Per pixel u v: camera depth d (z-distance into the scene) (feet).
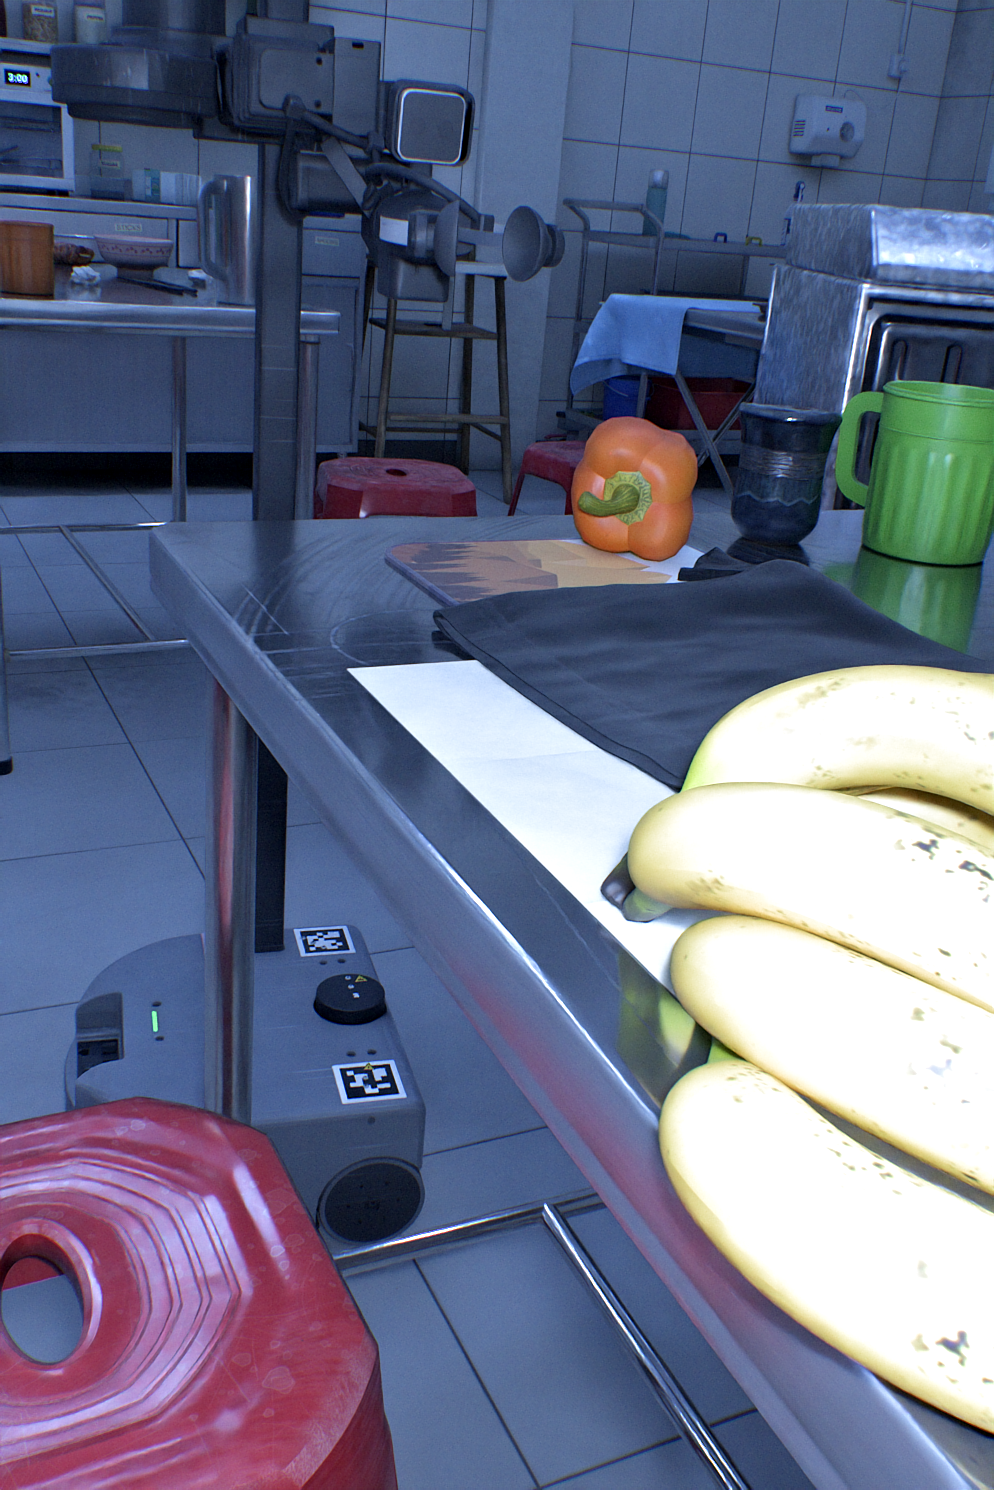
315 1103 4.071
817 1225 0.763
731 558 2.477
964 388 2.856
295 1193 2.334
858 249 5.725
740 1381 0.910
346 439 14.578
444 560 2.427
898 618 2.347
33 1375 1.933
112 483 14.307
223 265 7.061
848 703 1.218
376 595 2.213
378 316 15.643
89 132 13.699
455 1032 5.403
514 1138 4.819
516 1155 4.734
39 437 13.178
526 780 1.549
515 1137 4.825
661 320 10.237
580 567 2.460
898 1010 0.857
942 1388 0.718
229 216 6.945
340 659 1.898
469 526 2.735
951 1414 0.734
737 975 0.933
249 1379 1.957
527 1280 4.188
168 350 13.398
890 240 5.509
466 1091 5.052
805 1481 3.598
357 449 14.585
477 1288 4.140
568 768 1.592
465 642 1.980
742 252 15.352
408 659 1.922
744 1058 0.945
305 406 7.339
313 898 6.326
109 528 9.840
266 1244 2.208
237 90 3.118
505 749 1.631
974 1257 0.727
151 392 13.474
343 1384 1.970
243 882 2.745
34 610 10.040
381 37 14.560
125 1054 4.221
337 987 4.579
